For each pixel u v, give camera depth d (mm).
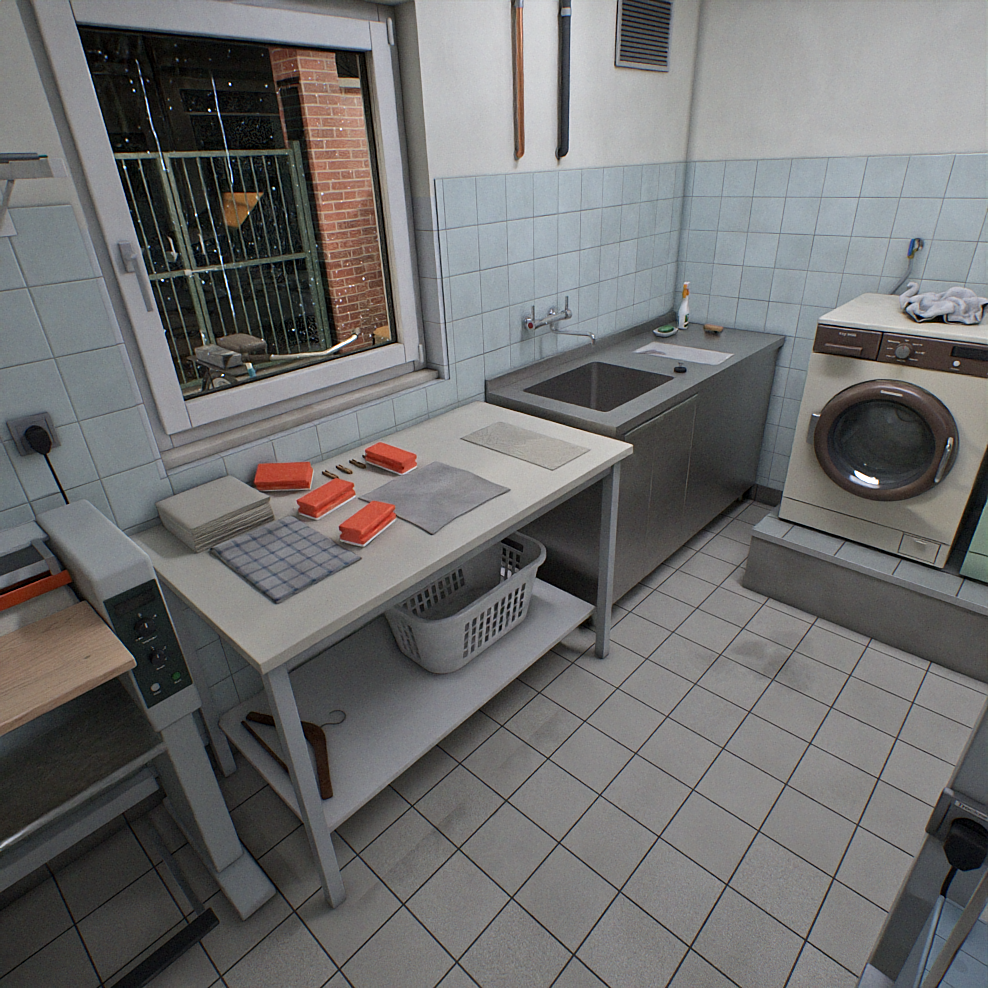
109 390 1488
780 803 1849
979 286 2449
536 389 2527
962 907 758
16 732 1315
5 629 1213
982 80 2236
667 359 2743
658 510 2585
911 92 2378
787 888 1636
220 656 1932
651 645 2461
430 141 1940
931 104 2352
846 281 2752
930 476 2173
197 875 1726
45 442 1390
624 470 2266
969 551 2223
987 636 2162
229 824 1650
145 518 1640
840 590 2462
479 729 2131
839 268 2751
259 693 2013
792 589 2603
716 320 3213
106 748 1302
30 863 1536
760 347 2853
